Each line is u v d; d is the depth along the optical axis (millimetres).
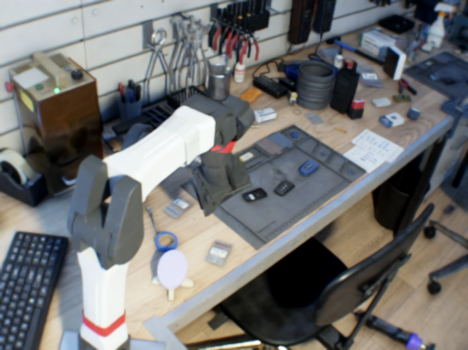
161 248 1113
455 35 2318
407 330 1927
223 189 878
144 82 1526
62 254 1067
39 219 1160
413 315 1989
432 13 2556
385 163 1464
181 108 739
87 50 1308
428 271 2193
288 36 1929
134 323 963
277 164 1409
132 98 1410
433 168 1994
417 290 2100
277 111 1637
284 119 1602
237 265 1110
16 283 983
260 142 1459
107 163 617
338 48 1990
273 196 1300
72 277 1036
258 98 1692
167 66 1472
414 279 2150
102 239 608
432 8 2542
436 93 1863
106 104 1462
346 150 1498
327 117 1637
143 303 1004
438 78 1949
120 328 741
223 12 1528
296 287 1461
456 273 2191
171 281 991
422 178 2052
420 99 1808
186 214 1224
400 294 2078
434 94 1854
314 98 1637
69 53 1271
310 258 1554
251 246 1160
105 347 720
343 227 2386
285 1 1797
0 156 1150
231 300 1399
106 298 672
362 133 1577
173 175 1336
